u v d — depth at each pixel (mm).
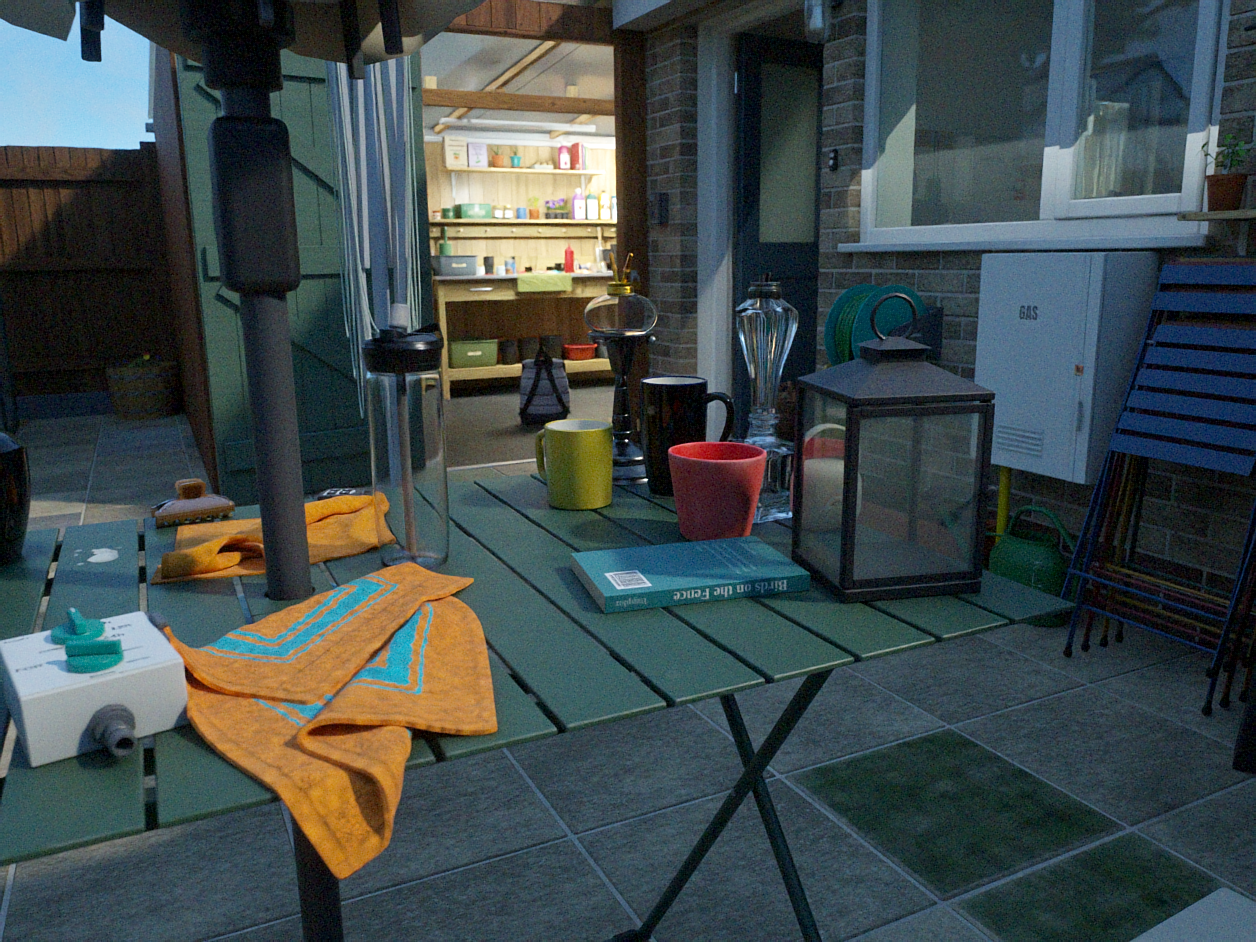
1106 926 1559
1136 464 2586
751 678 729
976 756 2099
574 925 1583
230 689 698
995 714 2291
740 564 940
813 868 1723
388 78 2413
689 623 842
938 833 1821
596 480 1199
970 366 3322
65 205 6833
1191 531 2660
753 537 1027
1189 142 2586
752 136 4971
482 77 6371
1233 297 2344
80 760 617
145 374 6778
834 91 3787
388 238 2573
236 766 609
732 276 5299
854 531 865
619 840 1816
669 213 5043
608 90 6885
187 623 847
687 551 982
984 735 2191
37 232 6789
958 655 2633
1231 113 2445
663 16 4753
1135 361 2540
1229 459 2236
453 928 1579
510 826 1865
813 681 1037
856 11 3636
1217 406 2302
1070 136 2912
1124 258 2595
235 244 819
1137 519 2638
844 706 2344
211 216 4079
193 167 4005
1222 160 2474
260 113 817
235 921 1601
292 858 1771
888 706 2340
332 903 980
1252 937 1043
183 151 4222
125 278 7088
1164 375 2444
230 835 1844
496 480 1365
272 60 811
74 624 674
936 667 2558
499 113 7433
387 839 578
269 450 871
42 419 6932
